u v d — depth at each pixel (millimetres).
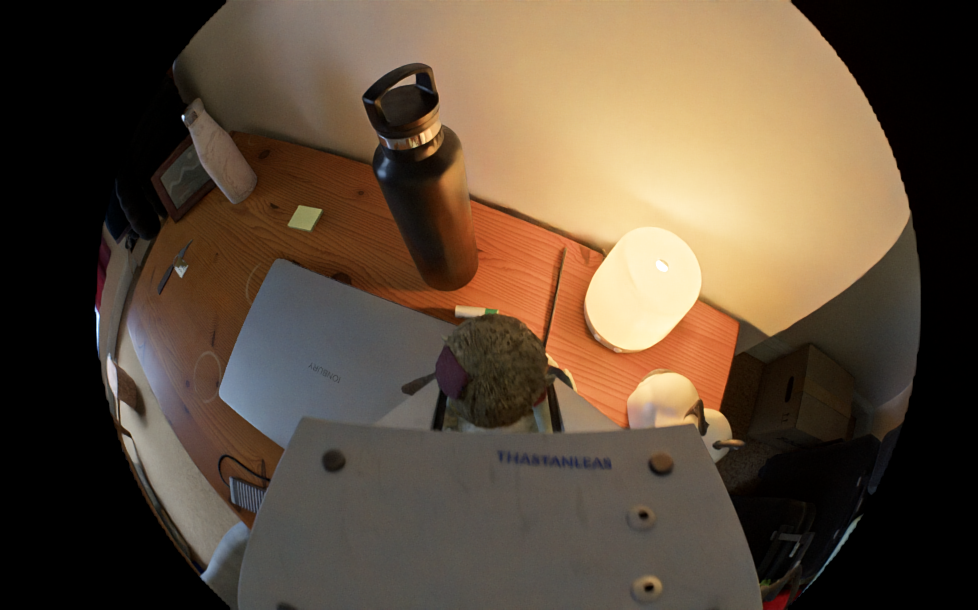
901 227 128
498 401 110
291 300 409
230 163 422
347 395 368
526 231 465
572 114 309
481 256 452
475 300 430
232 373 371
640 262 309
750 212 293
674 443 80
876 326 599
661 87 235
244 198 496
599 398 388
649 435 83
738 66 174
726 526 55
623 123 290
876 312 568
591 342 411
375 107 189
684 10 157
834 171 182
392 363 382
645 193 355
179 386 373
